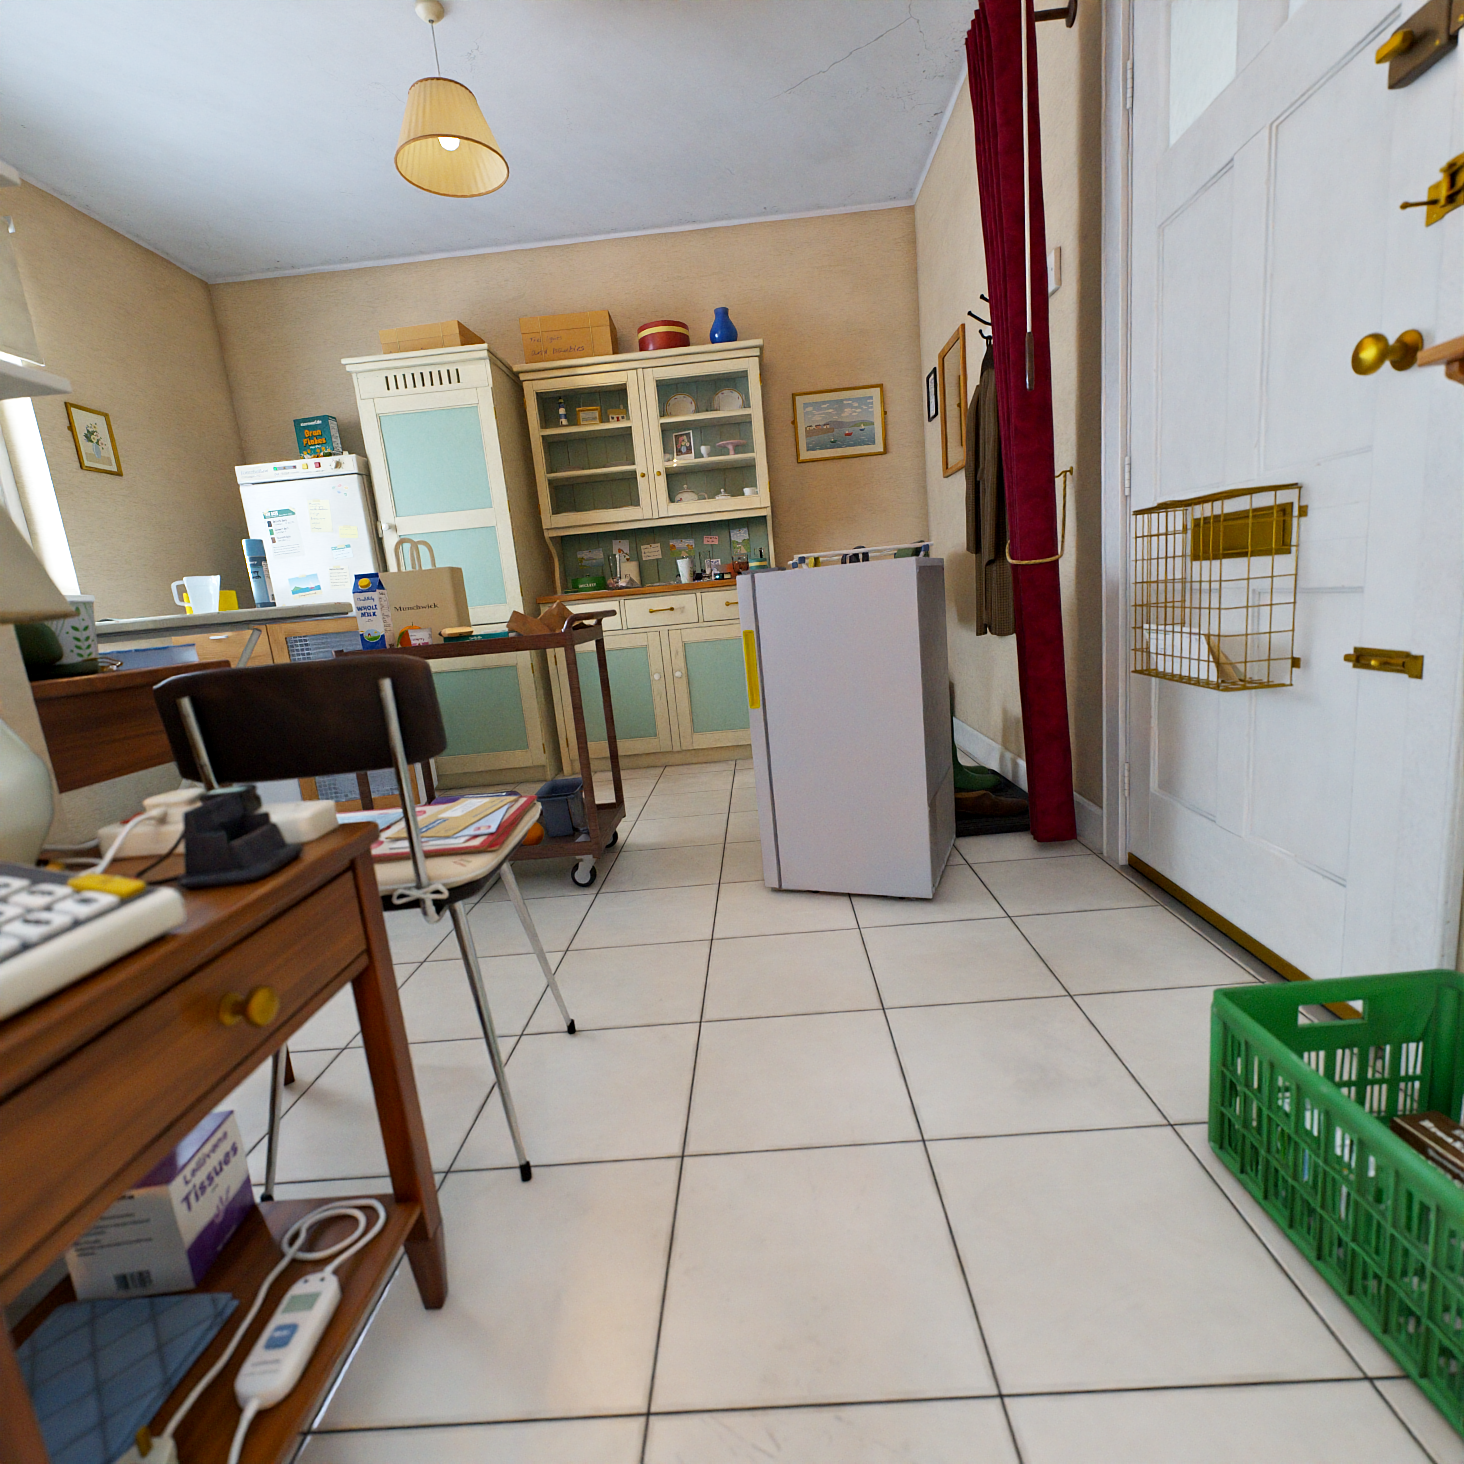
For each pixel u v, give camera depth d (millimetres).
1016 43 1731
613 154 3073
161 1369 686
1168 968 1497
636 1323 863
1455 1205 657
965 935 1712
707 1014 1488
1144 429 1744
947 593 3676
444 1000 1642
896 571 1754
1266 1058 898
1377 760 1157
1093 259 1914
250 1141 1241
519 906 1356
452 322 3428
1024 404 1909
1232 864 1551
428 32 2355
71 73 2393
